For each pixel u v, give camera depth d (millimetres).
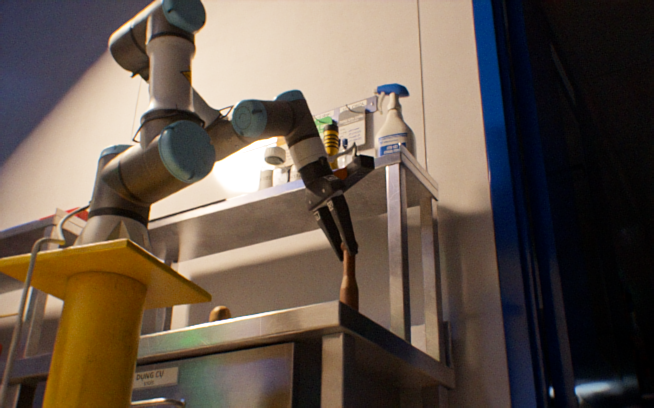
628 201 5123
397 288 1344
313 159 1237
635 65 3894
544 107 1867
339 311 1082
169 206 2141
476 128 1698
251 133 1177
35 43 2985
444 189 1674
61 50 2851
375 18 2022
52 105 2715
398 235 1391
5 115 2866
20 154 2688
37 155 2625
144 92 2445
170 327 1861
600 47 3764
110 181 1069
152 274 1006
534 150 1719
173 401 1180
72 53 2797
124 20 2701
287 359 1130
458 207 1635
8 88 2945
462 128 1718
